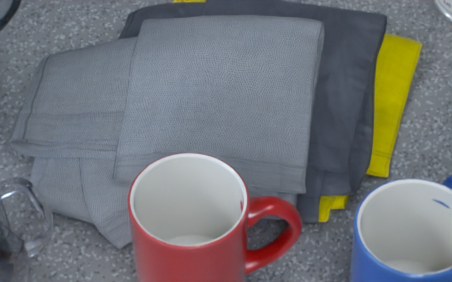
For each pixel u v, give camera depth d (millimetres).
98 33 1112
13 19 1123
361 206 877
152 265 887
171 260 870
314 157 1001
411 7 1130
